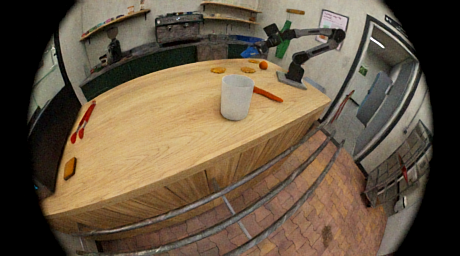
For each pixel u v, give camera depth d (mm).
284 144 552
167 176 207
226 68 603
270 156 560
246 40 2021
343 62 1025
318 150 432
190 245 670
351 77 1054
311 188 323
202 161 237
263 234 235
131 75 1219
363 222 624
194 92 407
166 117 312
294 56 465
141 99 369
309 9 945
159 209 343
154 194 248
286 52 1831
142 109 331
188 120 311
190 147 256
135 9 784
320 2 700
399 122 438
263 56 2194
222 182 448
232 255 195
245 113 317
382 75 1114
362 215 701
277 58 2078
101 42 789
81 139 213
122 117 300
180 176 230
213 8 1448
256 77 551
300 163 1272
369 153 1008
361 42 595
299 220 840
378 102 1537
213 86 445
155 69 1390
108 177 173
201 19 1227
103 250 314
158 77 502
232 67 623
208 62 669
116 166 195
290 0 1067
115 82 1117
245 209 283
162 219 237
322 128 583
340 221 748
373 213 642
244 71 576
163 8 1054
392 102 579
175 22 1090
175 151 245
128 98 374
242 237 758
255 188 1063
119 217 239
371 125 1193
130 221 307
